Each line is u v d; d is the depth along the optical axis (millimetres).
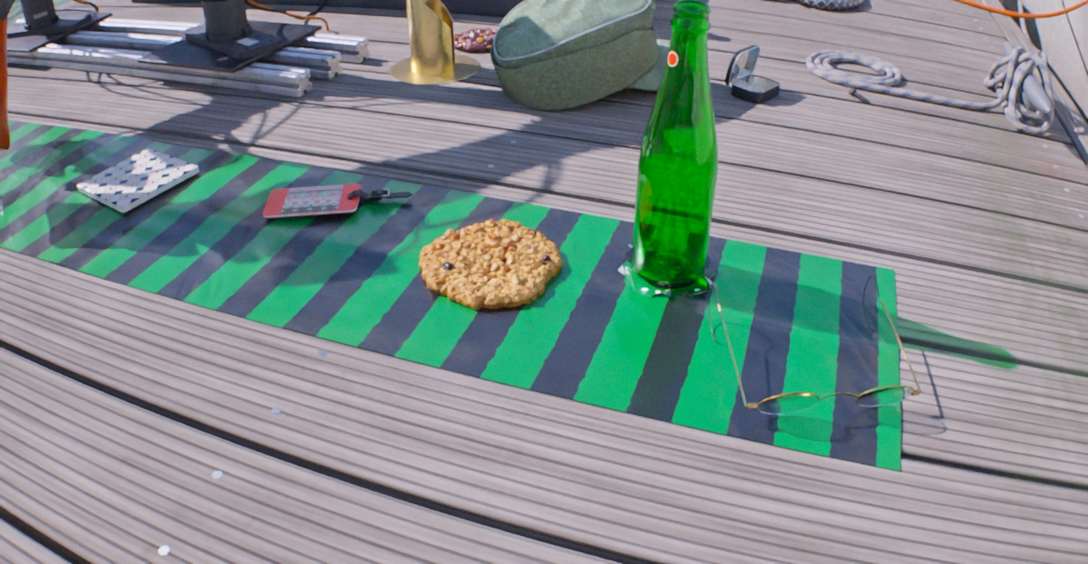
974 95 1010
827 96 979
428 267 614
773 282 621
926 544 405
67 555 397
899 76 1026
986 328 572
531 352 547
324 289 606
